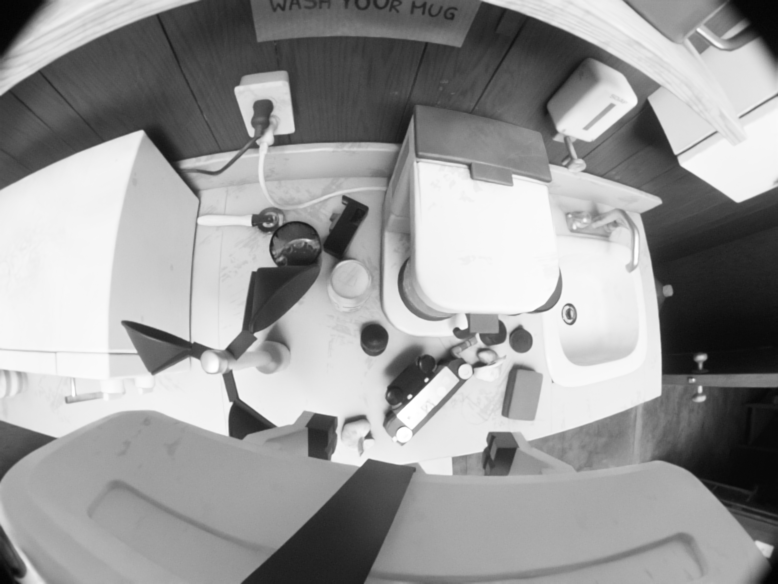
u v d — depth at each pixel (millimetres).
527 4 79
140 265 336
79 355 247
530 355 602
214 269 534
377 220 589
